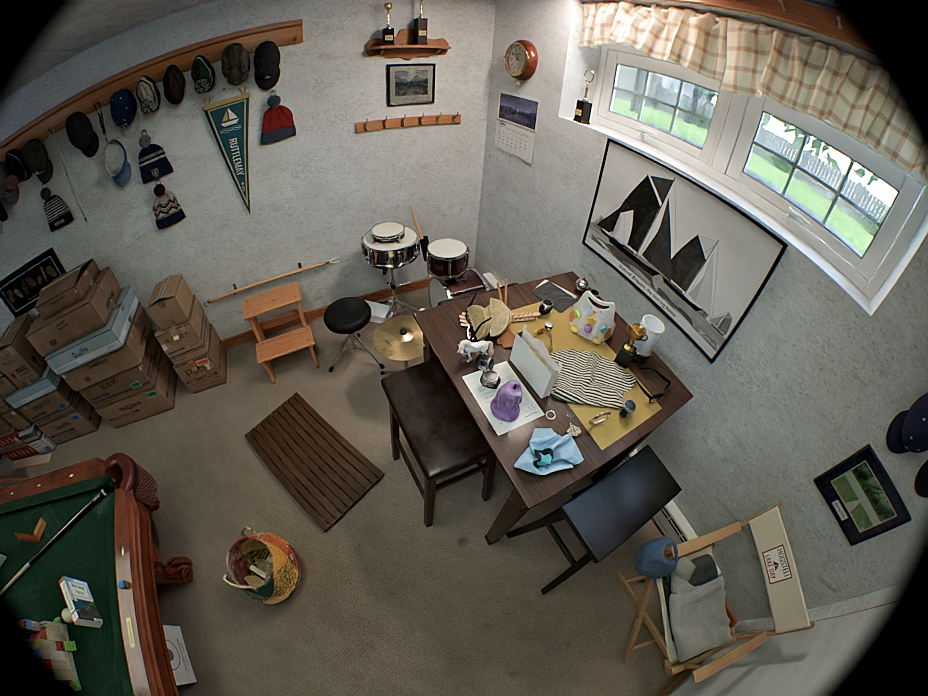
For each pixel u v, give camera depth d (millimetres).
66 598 381
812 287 637
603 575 1354
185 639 915
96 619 424
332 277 2384
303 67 1293
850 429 547
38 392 1153
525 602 1287
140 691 327
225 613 1083
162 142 1163
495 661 1077
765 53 480
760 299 843
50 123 641
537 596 1305
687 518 1348
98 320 1213
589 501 982
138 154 1117
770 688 399
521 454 938
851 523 496
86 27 383
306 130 1575
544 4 1091
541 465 881
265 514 1509
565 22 1065
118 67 731
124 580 546
